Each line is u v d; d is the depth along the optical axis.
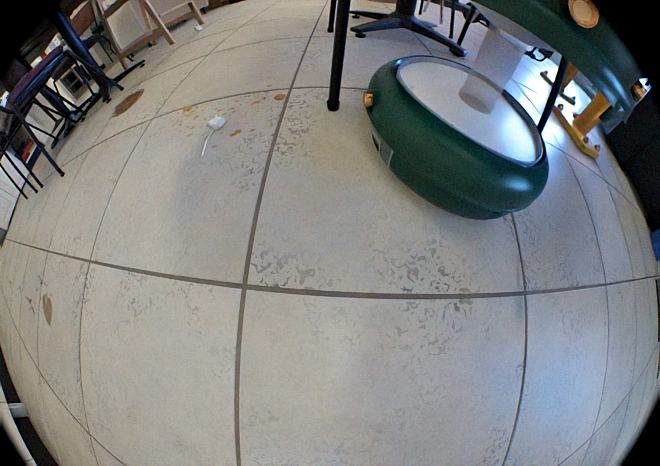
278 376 0.206
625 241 0.215
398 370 0.203
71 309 0.229
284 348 0.216
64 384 0.172
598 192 0.270
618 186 0.286
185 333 0.221
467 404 0.180
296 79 0.365
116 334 0.218
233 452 0.172
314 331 0.220
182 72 0.460
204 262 0.248
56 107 0.414
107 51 1.182
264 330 0.222
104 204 0.298
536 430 0.141
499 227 0.247
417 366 0.203
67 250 0.273
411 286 0.230
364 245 0.247
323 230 0.254
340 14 0.174
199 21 0.789
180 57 0.539
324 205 0.264
